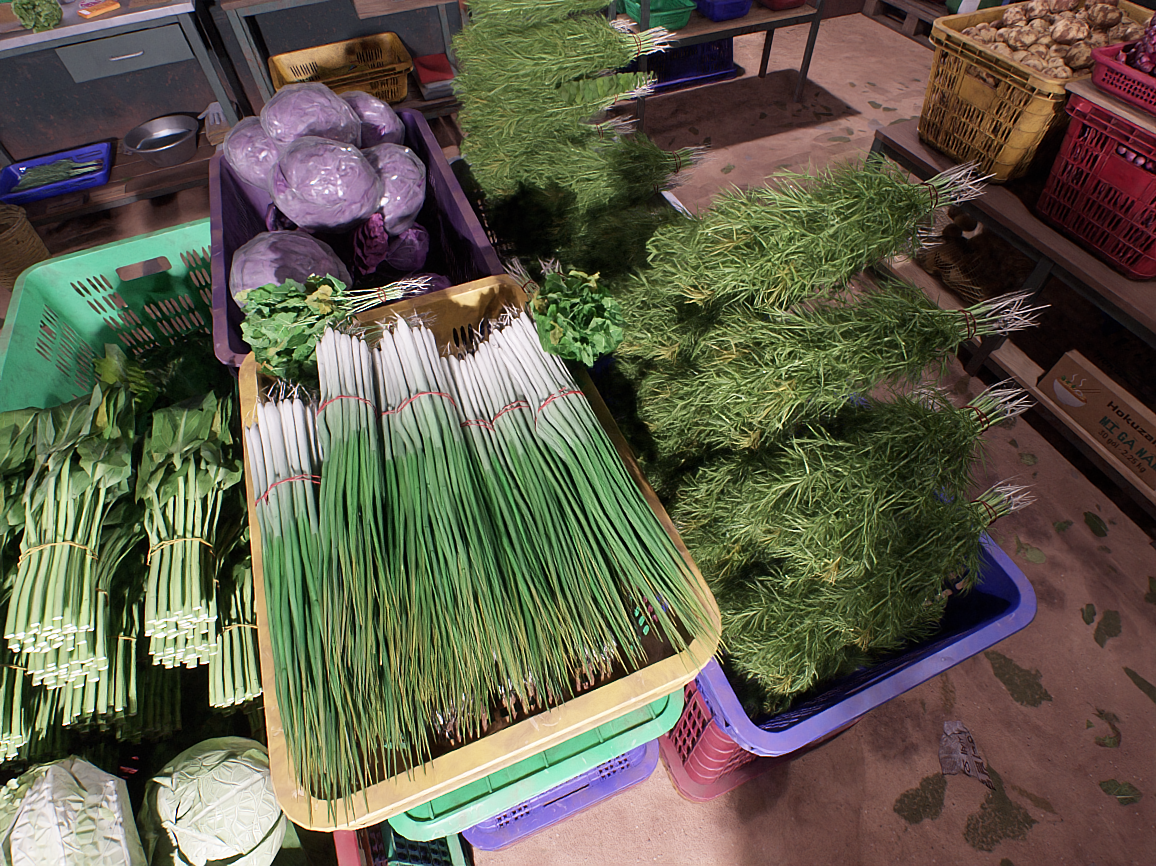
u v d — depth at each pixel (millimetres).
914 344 565
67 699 644
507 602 483
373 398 640
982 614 831
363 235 1008
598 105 1130
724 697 710
